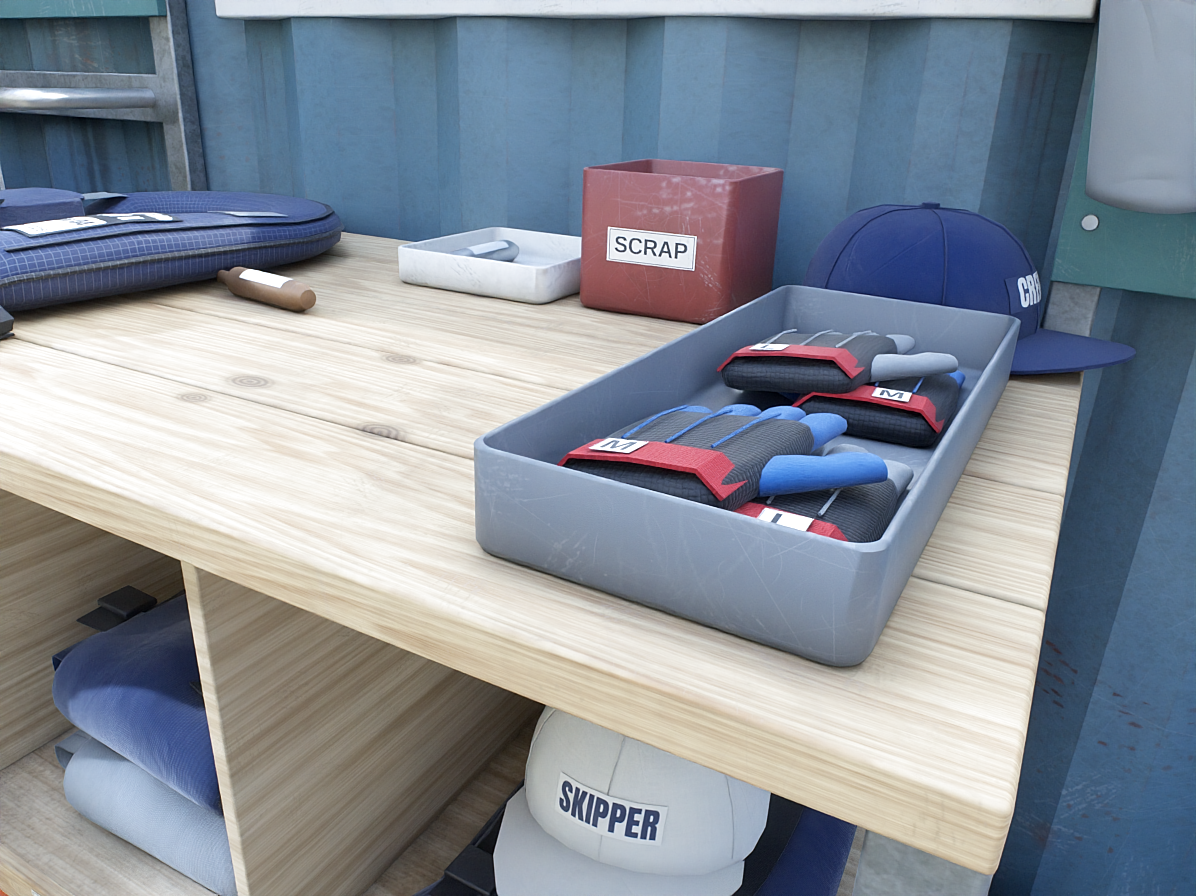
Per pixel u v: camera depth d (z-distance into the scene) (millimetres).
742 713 292
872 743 279
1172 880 932
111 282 732
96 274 720
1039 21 729
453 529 402
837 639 307
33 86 1309
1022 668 319
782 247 919
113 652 682
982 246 660
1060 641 897
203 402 543
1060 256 726
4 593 741
